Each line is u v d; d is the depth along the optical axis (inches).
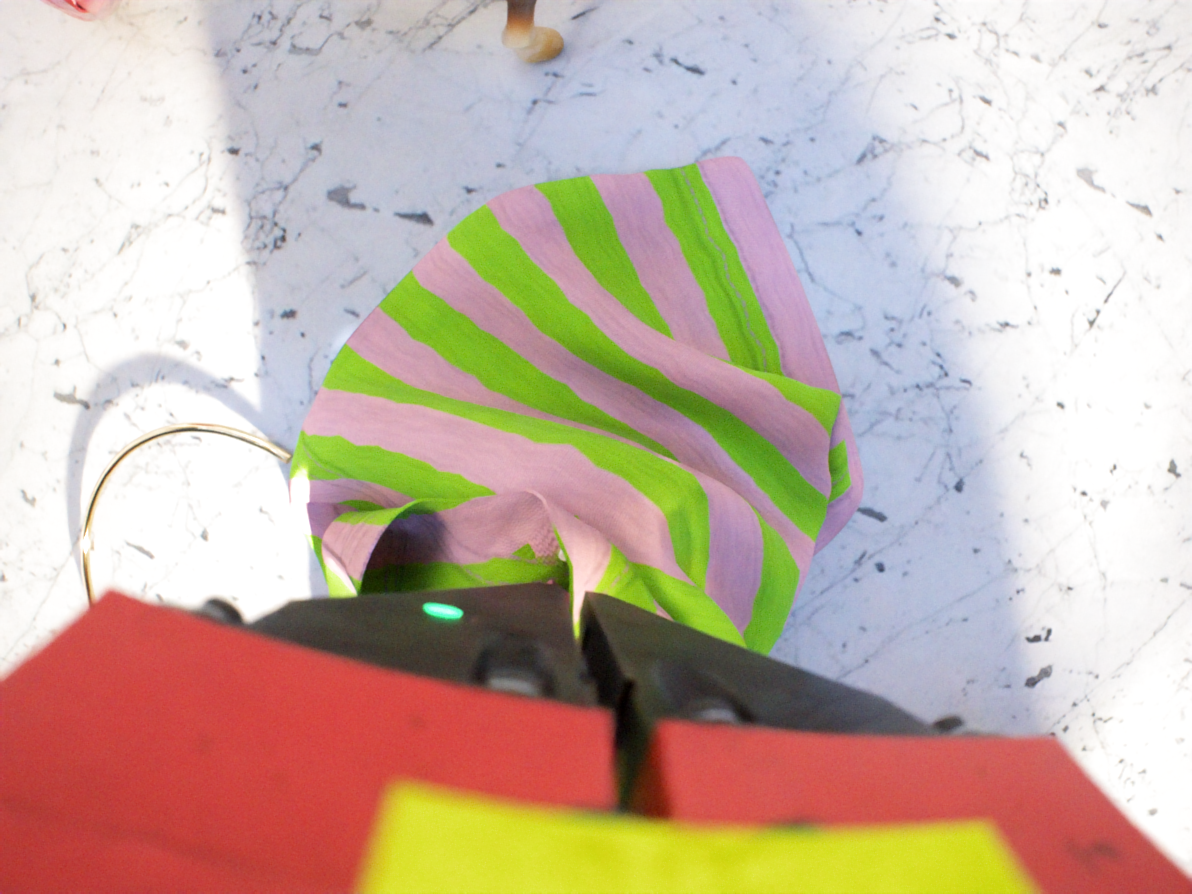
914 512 7.28
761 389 6.05
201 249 7.05
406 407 6.11
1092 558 7.32
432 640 2.41
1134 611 7.41
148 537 7.52
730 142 6.82
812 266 6.97
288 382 7.23
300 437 6.81
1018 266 6.89
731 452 6.70
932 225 6.87
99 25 6.67
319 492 6.90
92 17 5.67
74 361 7.25
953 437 7.16
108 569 7.60
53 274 7.10
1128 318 6.91
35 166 6.92
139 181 6.94
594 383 6.90
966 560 7.34
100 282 7.11
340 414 6.39
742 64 6.69
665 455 6.56
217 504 7.43
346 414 6.34
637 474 5.30
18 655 7.85
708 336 7.00
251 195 6.96
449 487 5.66
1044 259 6.87
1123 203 6.73
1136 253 6.80
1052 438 7.14
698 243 6.84
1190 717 7.61
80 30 6.68
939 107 6.68
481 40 6.71
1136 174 6.67
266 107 6.82
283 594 7.55
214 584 7.57
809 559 6.76
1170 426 7.07
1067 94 6.57
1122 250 6.81
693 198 6.64
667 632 3.49
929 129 6.72
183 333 7.18
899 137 6.75
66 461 7.43
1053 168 6.71
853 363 7.09
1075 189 6.73
